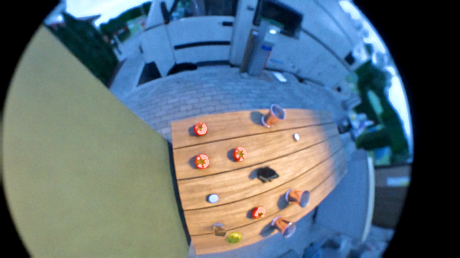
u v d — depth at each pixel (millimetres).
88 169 79
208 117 463
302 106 1379
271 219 345
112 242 68
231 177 401
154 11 436
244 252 859
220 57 1537
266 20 467
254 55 1103
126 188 157
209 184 396
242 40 1039
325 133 442
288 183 382
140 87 1508
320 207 792
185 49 1253
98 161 102
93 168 89
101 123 114
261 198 374
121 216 115
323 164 390
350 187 381
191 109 1335
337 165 377
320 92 1568
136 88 1511
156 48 1069
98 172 98
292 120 461
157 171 323
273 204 363
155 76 1688
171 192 399
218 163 415
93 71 1004
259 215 321
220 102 1356
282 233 242
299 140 432
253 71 1416
